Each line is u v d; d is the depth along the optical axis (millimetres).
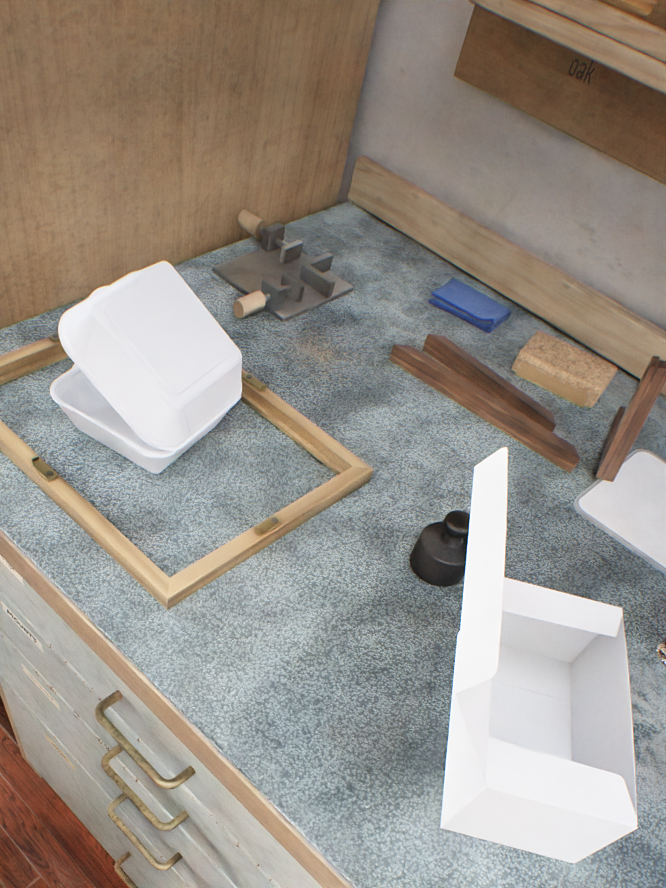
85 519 602
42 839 1361
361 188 960
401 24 851
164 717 570
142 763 621
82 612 581
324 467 698
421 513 681
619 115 736
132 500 644
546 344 810
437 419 758
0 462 648
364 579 629
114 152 734
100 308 565
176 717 550
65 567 595
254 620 591
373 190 949
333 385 766
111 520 628
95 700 734
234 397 658
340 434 726
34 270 763
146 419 596
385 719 557
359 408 751
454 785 507
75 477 650
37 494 633
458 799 490
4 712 1489
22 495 630
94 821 1150
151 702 573
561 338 869
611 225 810
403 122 912
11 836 1357
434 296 878
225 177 853
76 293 820
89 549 608
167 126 755
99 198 758
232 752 526
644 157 741
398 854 500
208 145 806
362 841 502
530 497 712
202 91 755
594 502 713
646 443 781
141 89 708
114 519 629
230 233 919
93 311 562
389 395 769
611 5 661
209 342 612
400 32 856
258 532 613
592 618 531
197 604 592
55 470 651
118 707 687
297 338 802
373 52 891
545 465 740
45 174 700
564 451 727
